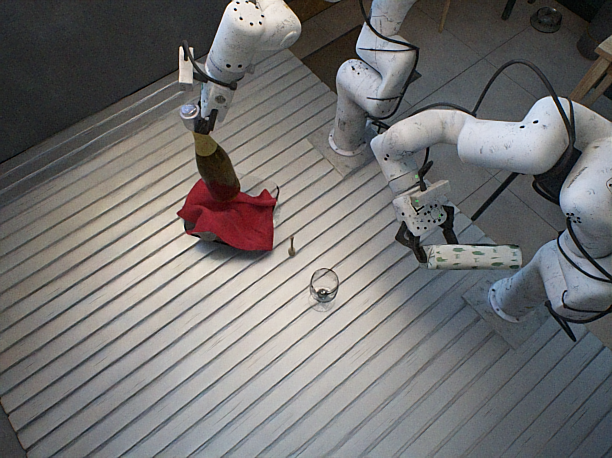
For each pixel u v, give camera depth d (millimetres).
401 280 1289
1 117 1332
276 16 809
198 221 1242
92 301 1250
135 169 1435
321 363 1187
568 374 1185
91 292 1262
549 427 1130
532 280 1064
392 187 1033
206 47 1632
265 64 1633
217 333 1229
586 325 2079
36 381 1159
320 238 1341
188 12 1478
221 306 1250
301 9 2781
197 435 1110
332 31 2863
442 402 1151
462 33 2869
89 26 1301
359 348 1205
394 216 1376
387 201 1398
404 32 2866
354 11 2942
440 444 1120
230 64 829
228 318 1235
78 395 1146
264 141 1489
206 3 1498
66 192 1396
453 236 1051
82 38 1314
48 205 1376
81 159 1448
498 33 2872
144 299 1267
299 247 1328
